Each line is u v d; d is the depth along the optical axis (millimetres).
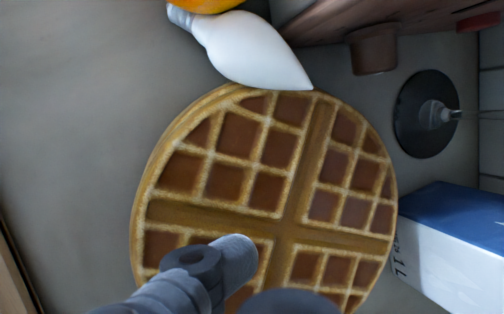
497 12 161
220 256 108
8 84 139
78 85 149
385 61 138
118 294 171
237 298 158
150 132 165
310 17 120
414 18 142
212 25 135
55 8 142
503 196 200
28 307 144
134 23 154
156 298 84
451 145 252
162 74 163
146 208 134
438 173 251
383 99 219
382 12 117
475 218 185
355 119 168
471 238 168
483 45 241
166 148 134
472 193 214
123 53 154
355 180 175
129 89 158
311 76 195
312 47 193
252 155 149
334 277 180
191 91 169
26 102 143
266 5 178
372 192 181
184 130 135
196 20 142
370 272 190
